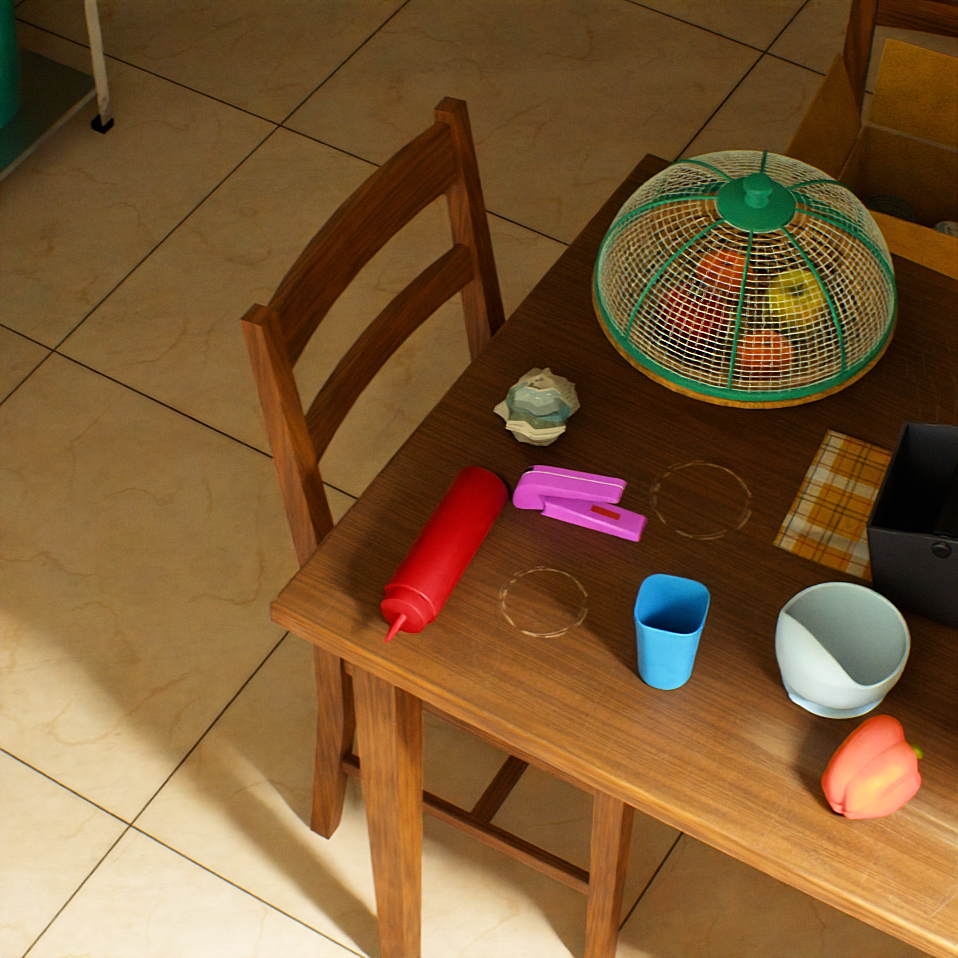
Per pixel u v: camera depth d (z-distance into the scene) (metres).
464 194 2.447
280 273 3.507
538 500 2.188
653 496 2.220
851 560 2.165
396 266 3.518
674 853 2.826
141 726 2.948
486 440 2.268
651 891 2.789
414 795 2.417
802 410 2.297
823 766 2.012
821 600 2.087
